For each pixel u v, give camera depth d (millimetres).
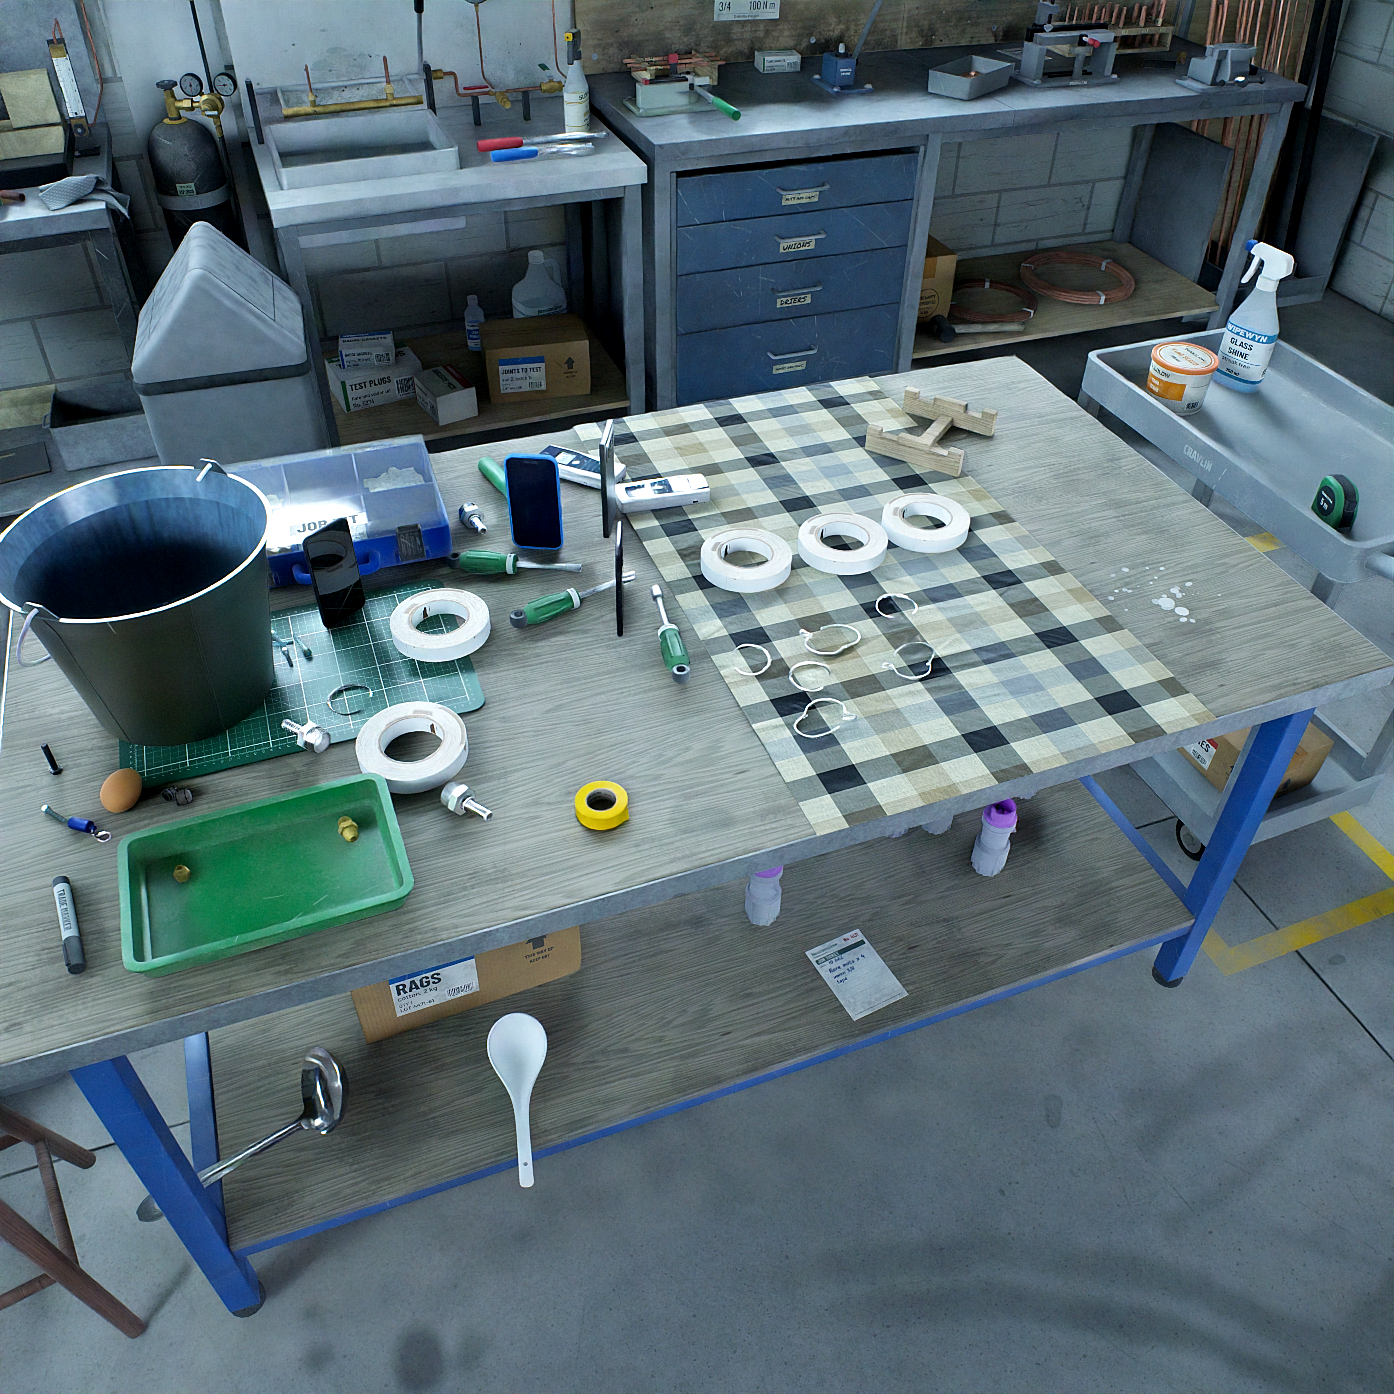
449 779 1432
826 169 3194
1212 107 3469
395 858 1311
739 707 1538
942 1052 2065
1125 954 2025
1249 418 2180
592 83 3365
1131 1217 1847
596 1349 1691
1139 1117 1976
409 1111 1743
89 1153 1869
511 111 3318
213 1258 1587
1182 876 2369
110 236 2658
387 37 3169
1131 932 2008
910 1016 1879
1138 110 3386
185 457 2681
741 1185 1880
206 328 2510
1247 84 3528
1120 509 1907
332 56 3150
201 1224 1525
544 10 3268
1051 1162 1915
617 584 1573
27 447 3207
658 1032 1851
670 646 1582
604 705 1537
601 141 3121
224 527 1527
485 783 1430
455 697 1538
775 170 3143
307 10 3059
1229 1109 1987
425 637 1590
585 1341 1699
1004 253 4374
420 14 2932
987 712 1536
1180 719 1531
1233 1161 1917
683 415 2108
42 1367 1649
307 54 3125
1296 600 1733
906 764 1462
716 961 1953
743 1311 1735
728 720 1520
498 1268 1775
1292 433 2141
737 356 3467
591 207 3640
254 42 3062
